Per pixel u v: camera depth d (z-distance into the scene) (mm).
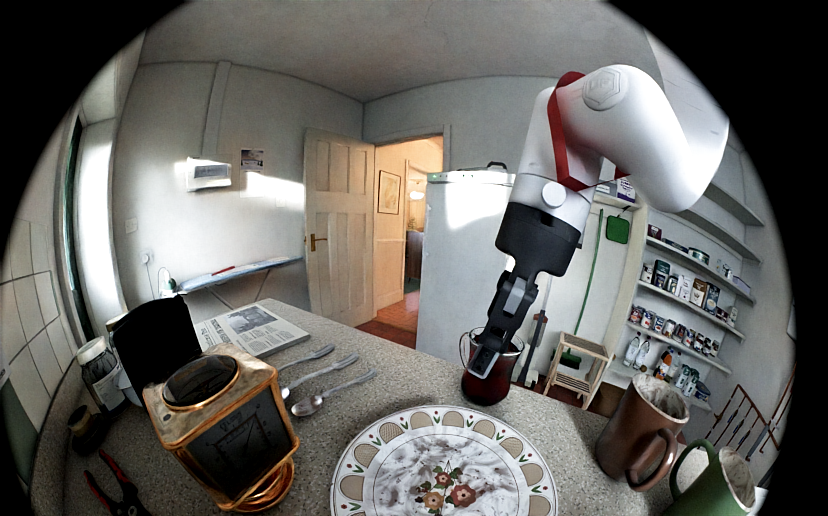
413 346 2276
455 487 155
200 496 134
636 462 126
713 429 518
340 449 211
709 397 670
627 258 1082
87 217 335
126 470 117
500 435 192
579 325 1522
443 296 1503
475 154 1467
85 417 108
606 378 1481
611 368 1221
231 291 1508
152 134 510
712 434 513
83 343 219
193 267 1194
